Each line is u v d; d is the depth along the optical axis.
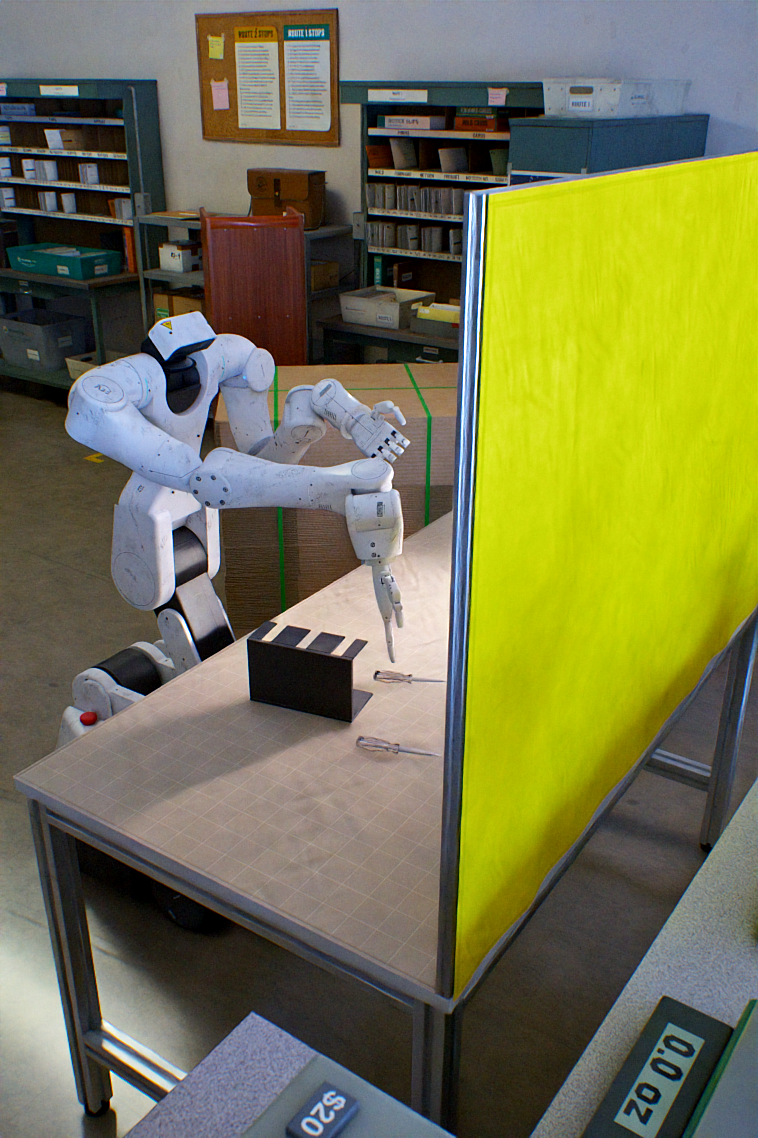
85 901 2.476
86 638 3.644
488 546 1.022
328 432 3.197
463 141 4.673
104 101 5.861
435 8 4.587
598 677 1.420
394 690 1.890
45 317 6.615
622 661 1.510
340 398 2.117
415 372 3.695
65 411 6.145
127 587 2.307
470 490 0.977
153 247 5.893
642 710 1.651
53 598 3.924
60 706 3.247
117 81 5.417
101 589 3.996
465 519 0.992
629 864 2.607
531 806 1.308
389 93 4.392
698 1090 0.948
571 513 1.188
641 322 1.230
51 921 1.770
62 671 3.439
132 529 2.227
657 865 2.604
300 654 1.772
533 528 1.109
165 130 5.715
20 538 4.436
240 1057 0.782
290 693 1.814
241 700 1.856
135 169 5.656
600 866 2.600
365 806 1.586
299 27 4.995
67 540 4.420
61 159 5.992
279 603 3.442
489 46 4.506
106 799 1.597
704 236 1.348
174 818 1.557
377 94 4.426
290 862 1.471
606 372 1.181
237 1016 2.174
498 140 4.426
